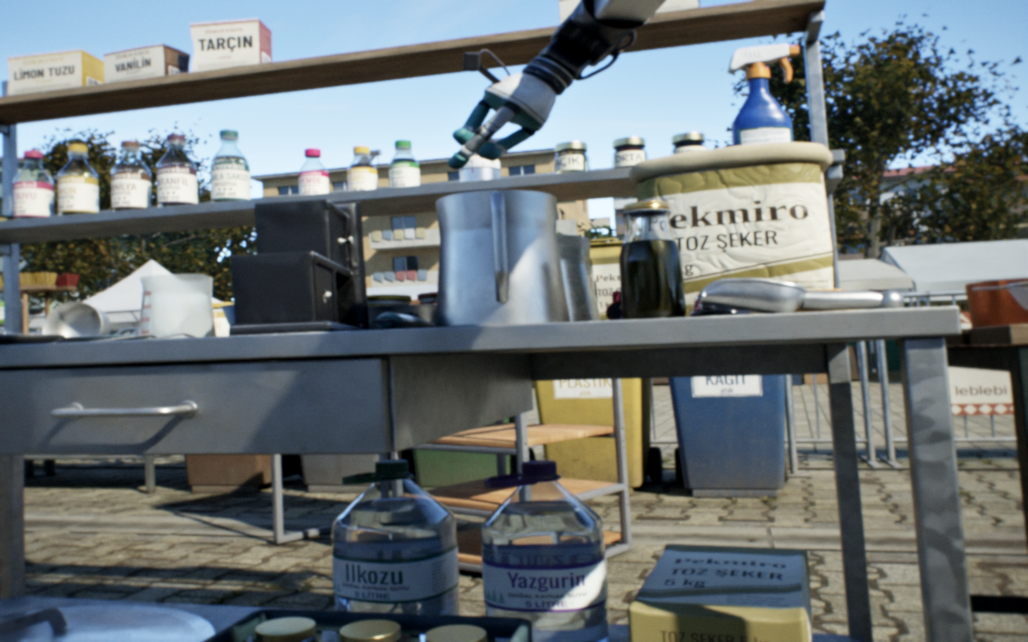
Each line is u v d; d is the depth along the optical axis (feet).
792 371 4.272
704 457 11.370
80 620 4.459
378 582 3.985
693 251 3.161
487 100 3.379
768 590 3.412
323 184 4.621
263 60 4.841
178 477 15.173
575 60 3.328
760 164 3.110
